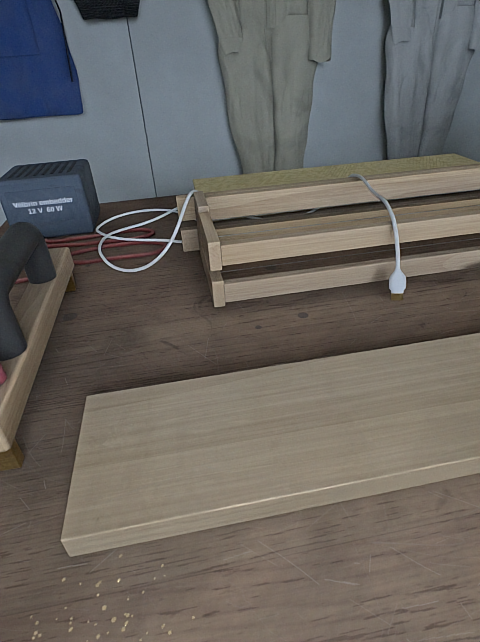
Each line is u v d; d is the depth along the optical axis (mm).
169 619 168
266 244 332
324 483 199
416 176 447
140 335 337
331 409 238
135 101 1604
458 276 389
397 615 165
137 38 1496
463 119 1872
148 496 198
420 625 161
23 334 272
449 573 176
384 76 1714
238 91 1545
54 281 336
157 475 208
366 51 1652
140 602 174
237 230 444
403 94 1654
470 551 183
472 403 236
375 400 242
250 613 168
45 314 301
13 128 1580
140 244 493
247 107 1575
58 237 528
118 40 1489
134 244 492
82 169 518
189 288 398
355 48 1639
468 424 224
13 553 194
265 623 165
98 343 331
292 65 1526
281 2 1415
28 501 216
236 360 304
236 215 435
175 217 566
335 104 1740
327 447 216
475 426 222
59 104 1497
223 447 220
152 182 1780
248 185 570
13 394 230
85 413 246
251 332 332
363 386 253
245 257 335
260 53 1490
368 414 234
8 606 175
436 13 1506
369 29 1612
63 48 1416
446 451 210
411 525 195
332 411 237
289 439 222
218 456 215
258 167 1701
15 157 1634
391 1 1475
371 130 1826
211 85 1620
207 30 1521
